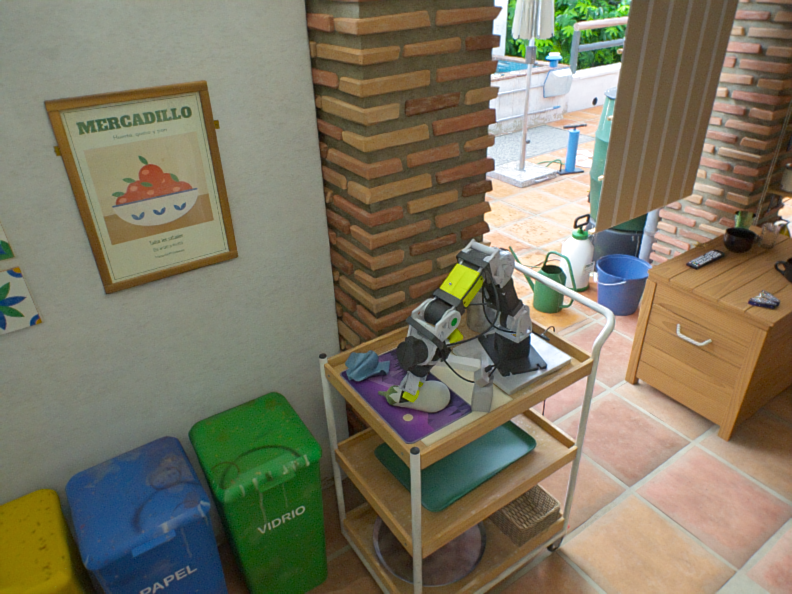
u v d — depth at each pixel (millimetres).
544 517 1755
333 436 1667
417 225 1593
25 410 1423
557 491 2155
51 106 1181
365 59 1293
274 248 1637
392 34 1326
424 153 1501
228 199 1499
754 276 2304
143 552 1321
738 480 2167
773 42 2440
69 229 1311
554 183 5026
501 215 4451
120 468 1509
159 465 1514
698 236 2988
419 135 1466
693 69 2434
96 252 1351
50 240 1298
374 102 1372
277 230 1619
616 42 7346
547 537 1806
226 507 1479
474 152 1620
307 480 1591
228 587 1867
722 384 2278
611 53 8091
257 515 1544
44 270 1317
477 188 1664
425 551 1412
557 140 6152
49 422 1471
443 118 1509
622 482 2182
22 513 1393
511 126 6514
